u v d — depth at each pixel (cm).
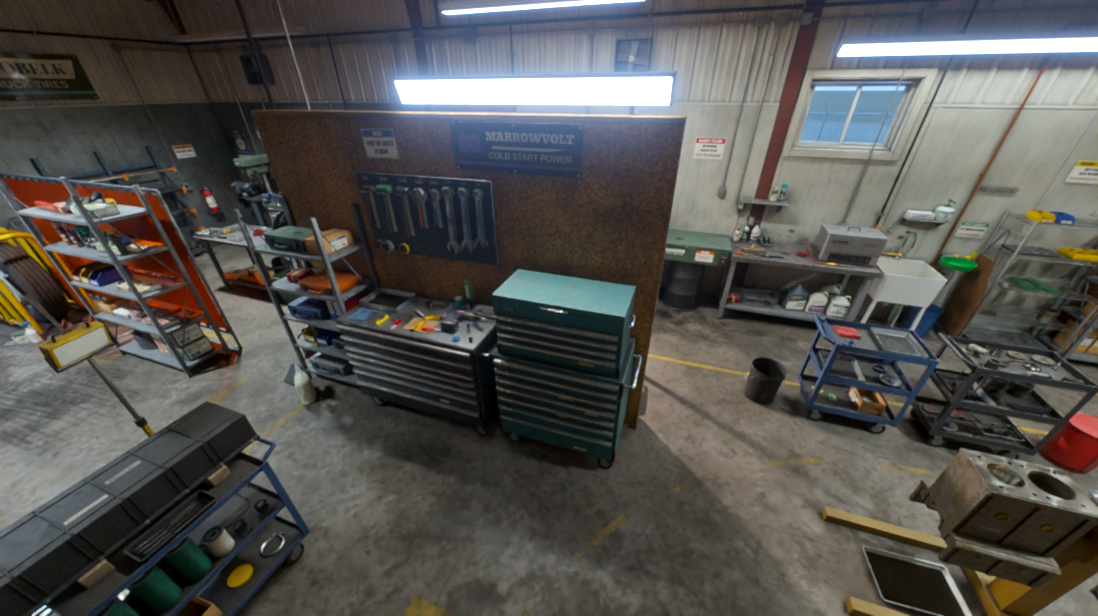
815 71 394.1
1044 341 431.4
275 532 243.9
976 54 352.8
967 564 190.3
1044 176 376.1
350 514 271.4
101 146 573.0
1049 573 176.6
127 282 342.2
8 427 342.6
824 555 245.8
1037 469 182.7
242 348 446.1
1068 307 415.6
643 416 350.7
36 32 495.8
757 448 318.9
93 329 195.7
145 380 397.6
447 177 276.0
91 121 559.1
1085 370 403.5
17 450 320.6
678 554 246.9
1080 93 343.0
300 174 321.7
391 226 313.9
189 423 204.1
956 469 194.7
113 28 564.7
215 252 702.4
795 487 287.6
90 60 549.1
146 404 367.2
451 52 508.6
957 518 188.8
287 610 221.2
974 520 183.1
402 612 220.2
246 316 509.2
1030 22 332.8
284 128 303.4
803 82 401.6
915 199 419.3
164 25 616.1
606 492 285.1
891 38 348.7
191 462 189.0
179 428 201.1
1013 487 174.6
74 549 153.7
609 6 427.3
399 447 321.8
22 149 505.4
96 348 200.0
